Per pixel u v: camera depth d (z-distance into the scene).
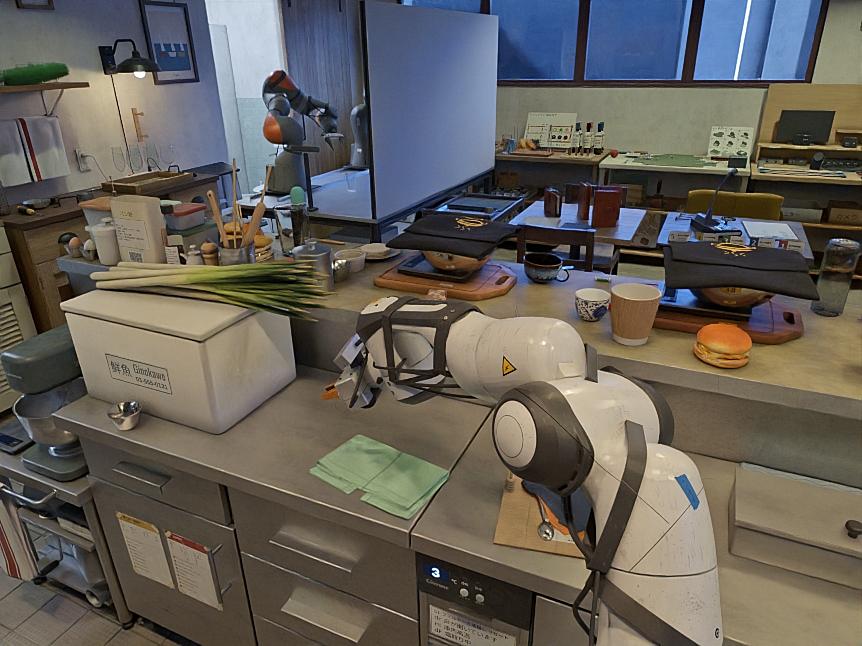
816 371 1.161
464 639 1.136
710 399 1.202
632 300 1.219
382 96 3.066
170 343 1.290
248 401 1.414
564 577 0.968
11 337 2.849
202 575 1.497
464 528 1.071
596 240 3.014
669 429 0.667
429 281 1.600
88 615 1.865
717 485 1.164
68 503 1.740
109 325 1.358
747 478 1.063
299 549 1.238
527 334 0.696
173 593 1.600
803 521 0.965
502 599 1.046
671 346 1.269
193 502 1.389
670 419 0.671
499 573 1.008
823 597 0.924
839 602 0.915
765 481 1.055
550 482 0.597
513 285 1.607
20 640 1.789
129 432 1.366
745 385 1.142
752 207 3.387
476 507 1.120
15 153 3.007
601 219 3.146
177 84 3.905
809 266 4.360
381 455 1.256
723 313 1.335
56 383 1.551
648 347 1.267
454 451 1.279
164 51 3.768
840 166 4.304
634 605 0.539
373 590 1.228
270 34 5.645
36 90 2.887
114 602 1.770
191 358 1.279
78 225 2.988
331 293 1.287
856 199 4.530
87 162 3.423
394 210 3.375
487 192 4.713
